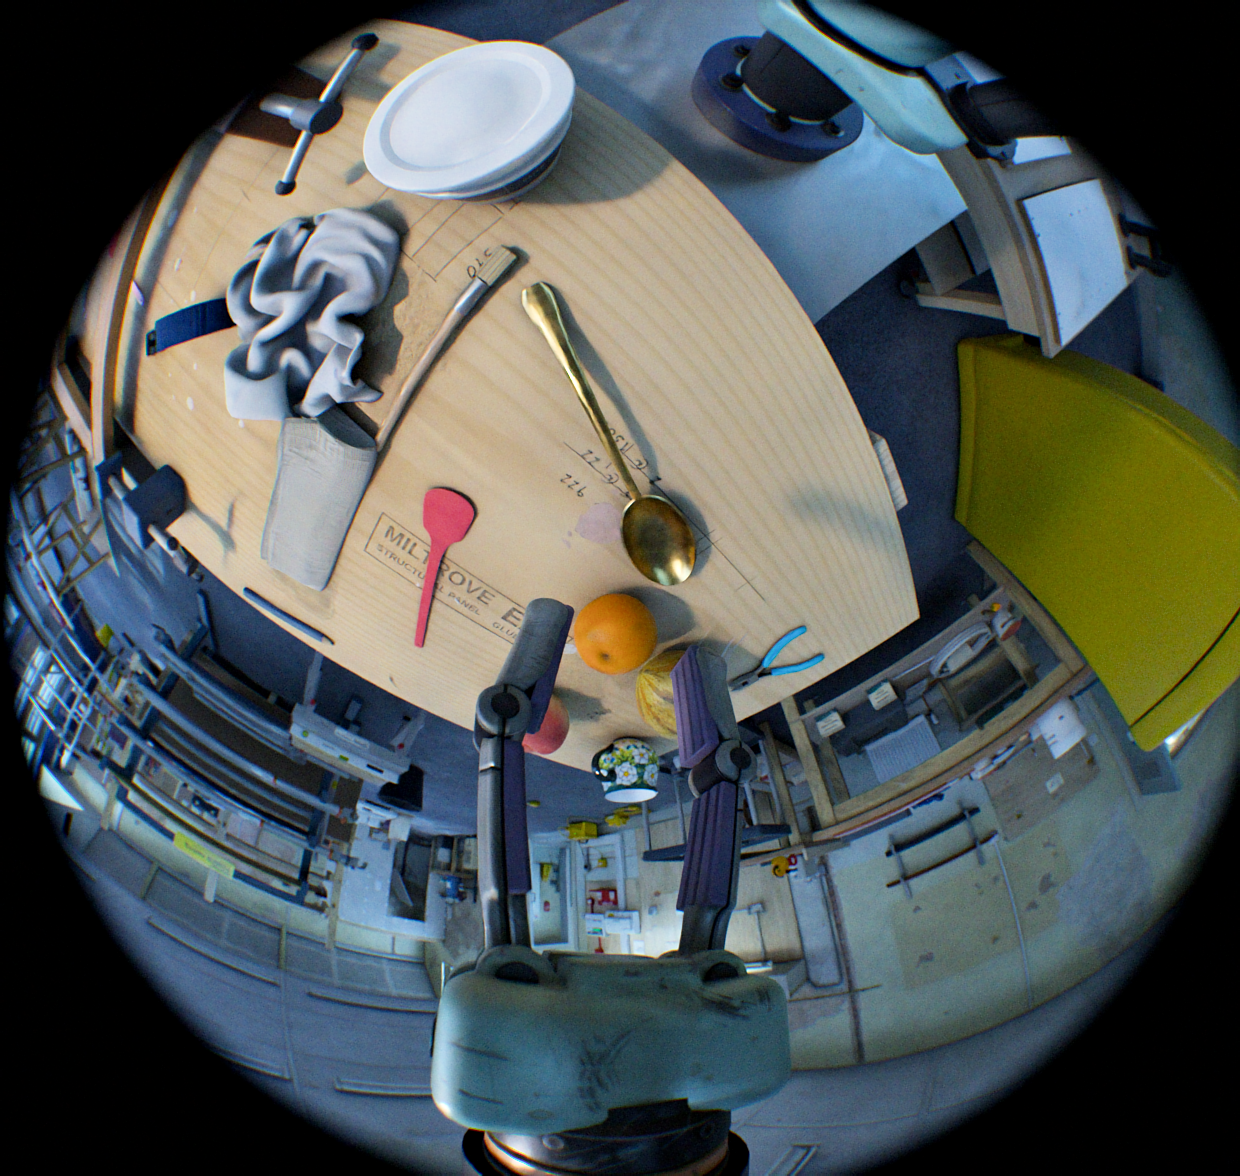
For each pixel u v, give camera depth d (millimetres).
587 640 273
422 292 139
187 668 845
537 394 198
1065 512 526
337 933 3149
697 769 85
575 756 554
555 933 6887
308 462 172
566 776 2603
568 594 312
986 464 829
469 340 168
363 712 1863
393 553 264
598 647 270
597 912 3123
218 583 1041
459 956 3711
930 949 1053
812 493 260
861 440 229
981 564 1202
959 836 1516
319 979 1789
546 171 96
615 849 3552
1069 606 586
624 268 149
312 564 241
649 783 448
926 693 2375
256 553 237
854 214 186
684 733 93
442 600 304
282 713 1715
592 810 3442
